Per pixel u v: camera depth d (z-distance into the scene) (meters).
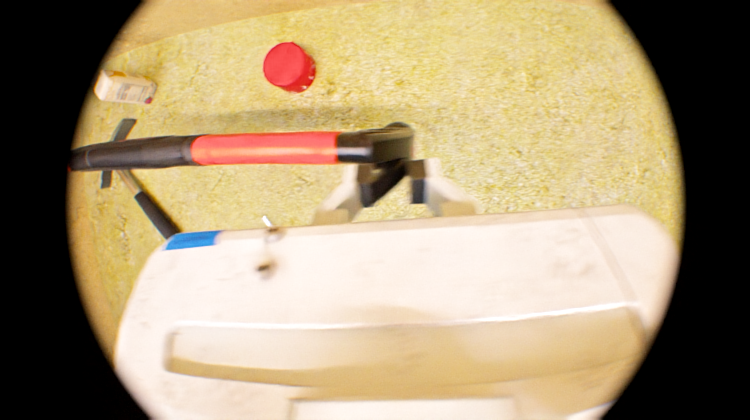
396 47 0.349
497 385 0.059
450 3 0.325
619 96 0.308
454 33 0.332
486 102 0.343
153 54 0.416
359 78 0.366
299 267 0.088
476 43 0.330
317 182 0.407
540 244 0.083
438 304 0.075
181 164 0.189
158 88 0.427
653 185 0.319
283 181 0.417
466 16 0.325
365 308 0.076
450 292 0.077
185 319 0.079
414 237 0.091
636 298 0.067
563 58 0.313
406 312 0.074
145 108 0.440
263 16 0.371
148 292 0.086
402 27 0.342
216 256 0.095
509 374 0.062
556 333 0.067
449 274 0.080
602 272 0.074
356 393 0.062
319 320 0.075
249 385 0.065
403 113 0.365
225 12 0.349
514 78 0.330
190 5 0.314
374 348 0.071
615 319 0.066
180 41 0.402
